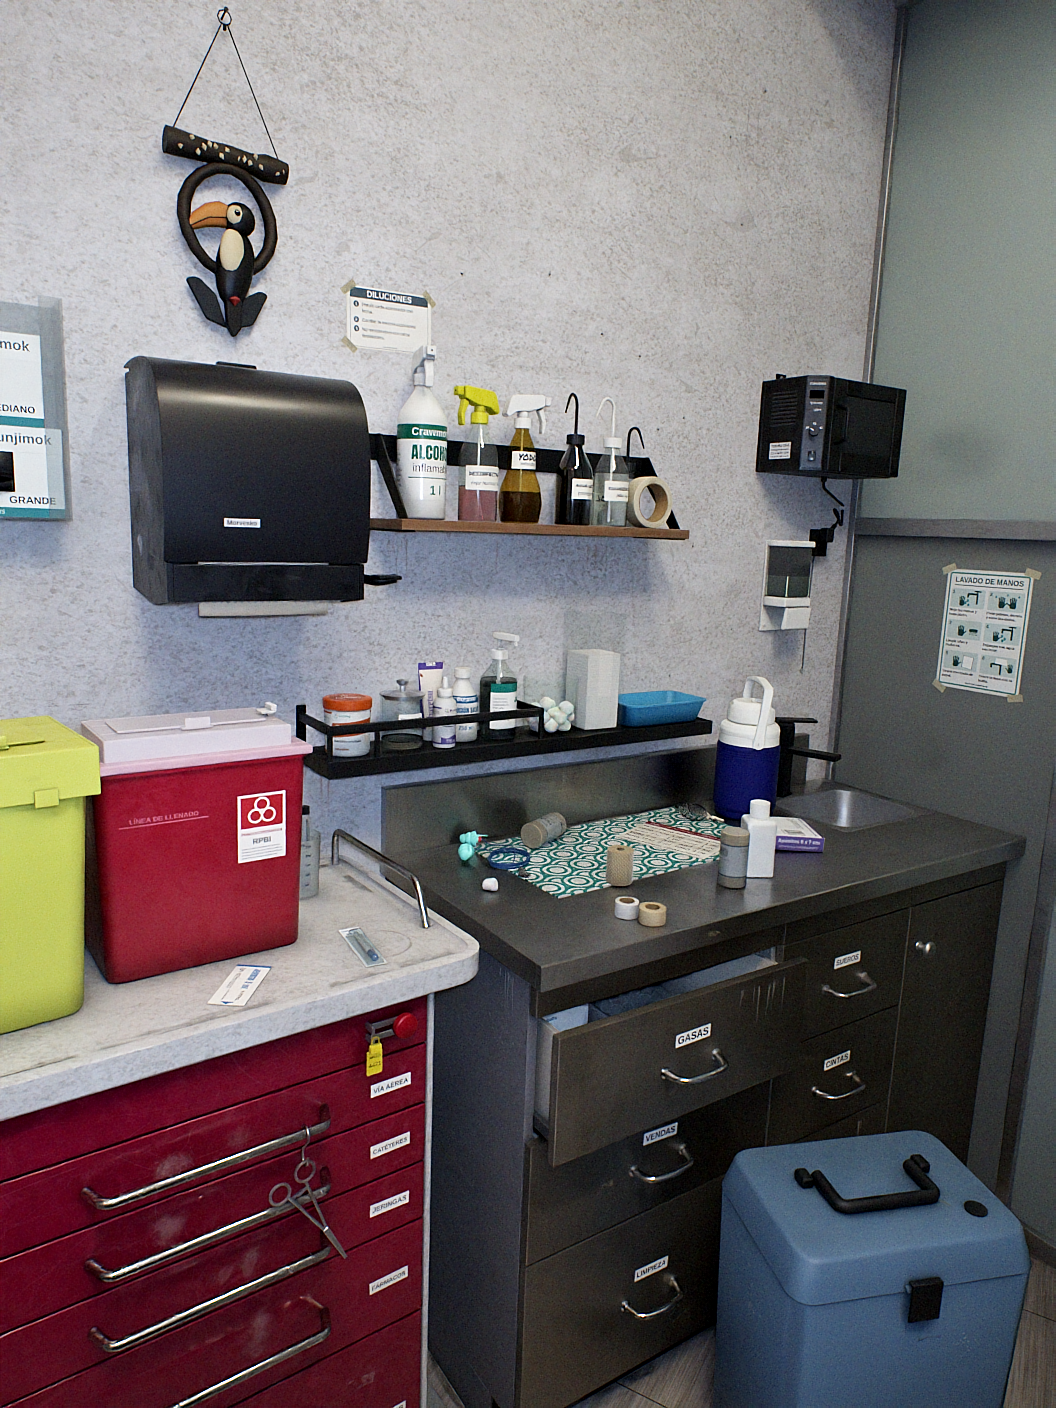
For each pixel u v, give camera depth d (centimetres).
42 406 133.1
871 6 215.3
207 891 125.1
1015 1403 176.6
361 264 161.9
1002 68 202.3
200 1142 113.9
